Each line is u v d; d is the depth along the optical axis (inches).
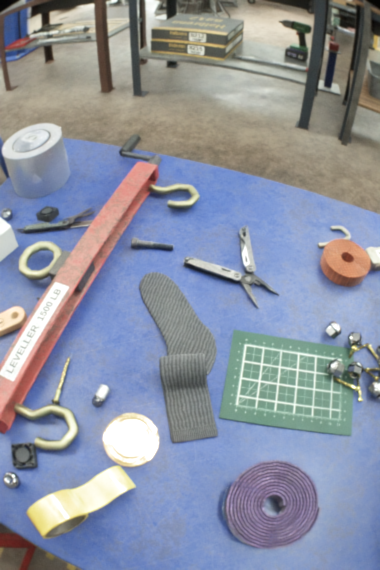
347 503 17.07
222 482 18.02
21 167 26.59
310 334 22.61
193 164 31.21
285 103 76.86
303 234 26.99
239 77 83.93
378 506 16.76
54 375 21.10
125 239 26.61
